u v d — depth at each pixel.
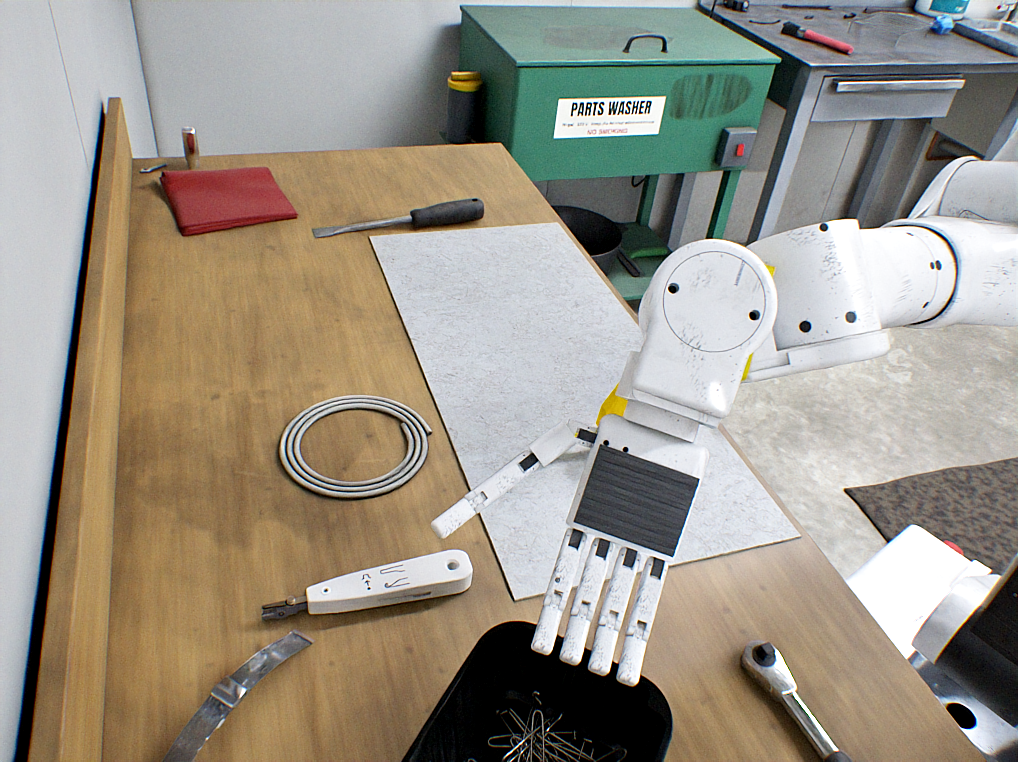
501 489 0.567
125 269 1.047
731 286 0.521
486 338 1.009
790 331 0.547
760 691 0.659
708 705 0.645
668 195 2.989
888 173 3.269
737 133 2.220
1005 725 1.420
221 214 1.186
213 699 0.581
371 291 1.075
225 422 0.851
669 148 2.221
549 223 1.269
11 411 0.565
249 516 0.754
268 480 0.792
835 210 3.300
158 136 2.300
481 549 0.748
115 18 1.639
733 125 2.242
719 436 0.901
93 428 0.696
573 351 1.004
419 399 0.909
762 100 2.223
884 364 2.664
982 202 0.696
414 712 0.618
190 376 0.905
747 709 0.645
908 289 0.577
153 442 0.818
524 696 0.632
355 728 0.604
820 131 3.032
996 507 2.165
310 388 0.907
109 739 0.581
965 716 1.466
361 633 0.667
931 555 1.501
